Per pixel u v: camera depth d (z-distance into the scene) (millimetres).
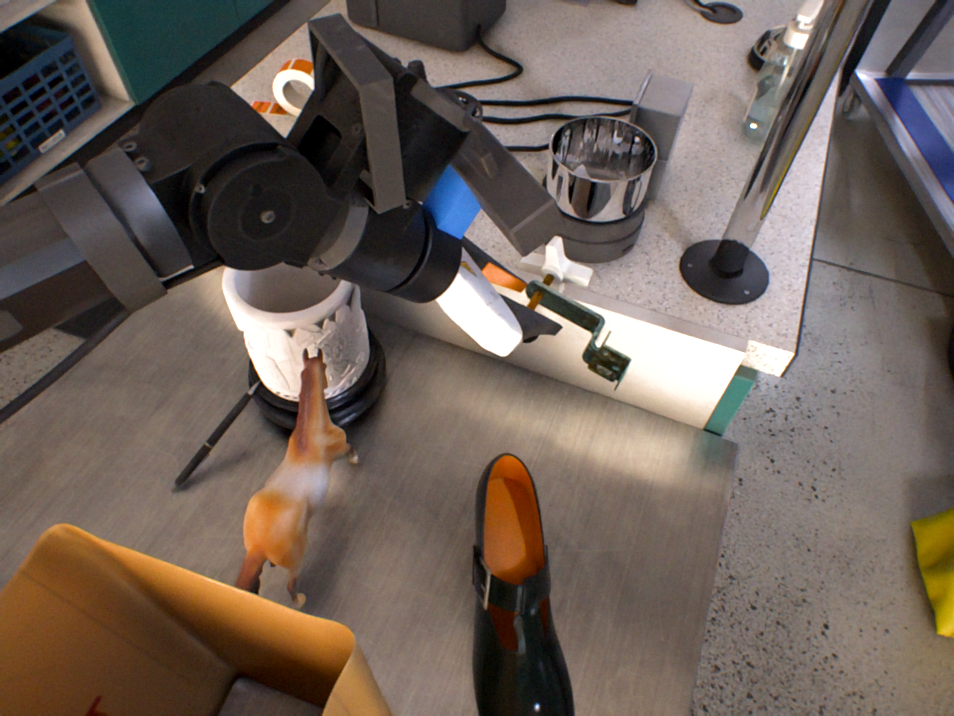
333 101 323
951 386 1707
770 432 1615
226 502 675
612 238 672
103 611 373
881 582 1400
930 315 1852
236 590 304
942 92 2292
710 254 695
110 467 697
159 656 443
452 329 783
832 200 2143
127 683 416
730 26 1002
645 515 674
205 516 666
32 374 1680
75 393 751
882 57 2679
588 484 694
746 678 1282
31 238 256
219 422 732
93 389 755
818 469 1557
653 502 683
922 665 1304
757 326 646
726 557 1425
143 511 668
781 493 1518
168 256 278
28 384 1662
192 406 743
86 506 670
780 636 1330
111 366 775
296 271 690
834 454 1581
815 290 1903
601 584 631
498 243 711
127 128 2290
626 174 712
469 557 645
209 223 271
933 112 2219
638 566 642
